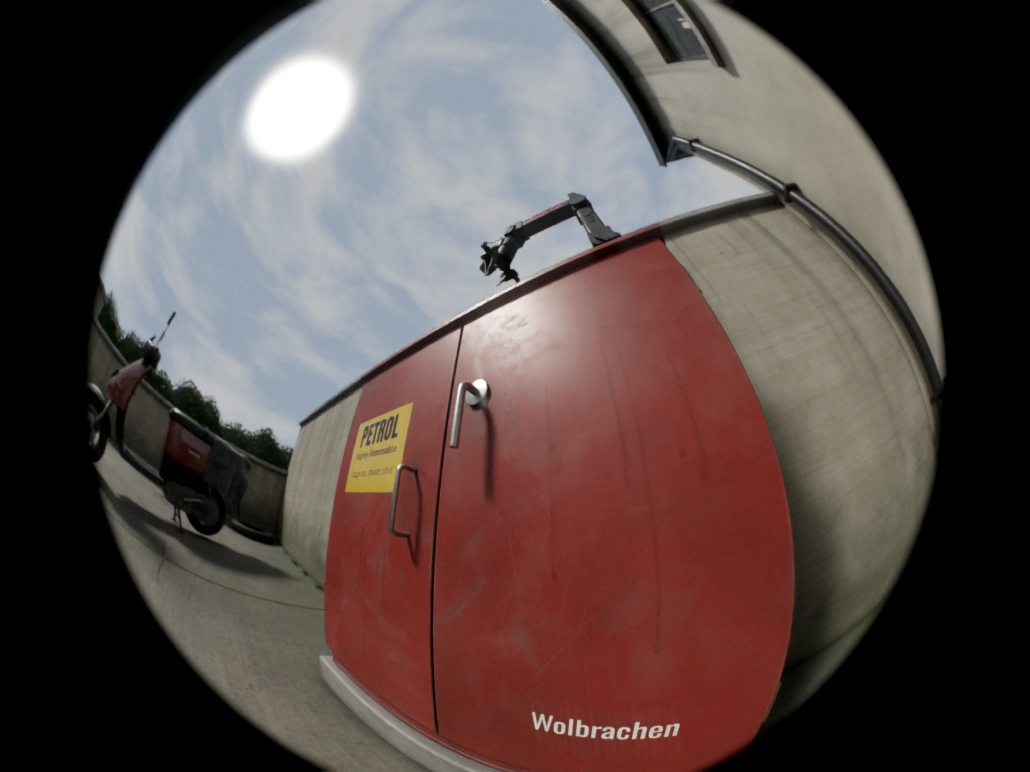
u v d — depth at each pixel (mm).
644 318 342
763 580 121
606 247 442
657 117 1287
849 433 299
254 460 2283
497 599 256
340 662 304
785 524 134
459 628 253
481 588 274
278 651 263
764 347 584
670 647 135
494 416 409
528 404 384
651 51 555
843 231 299
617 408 305
